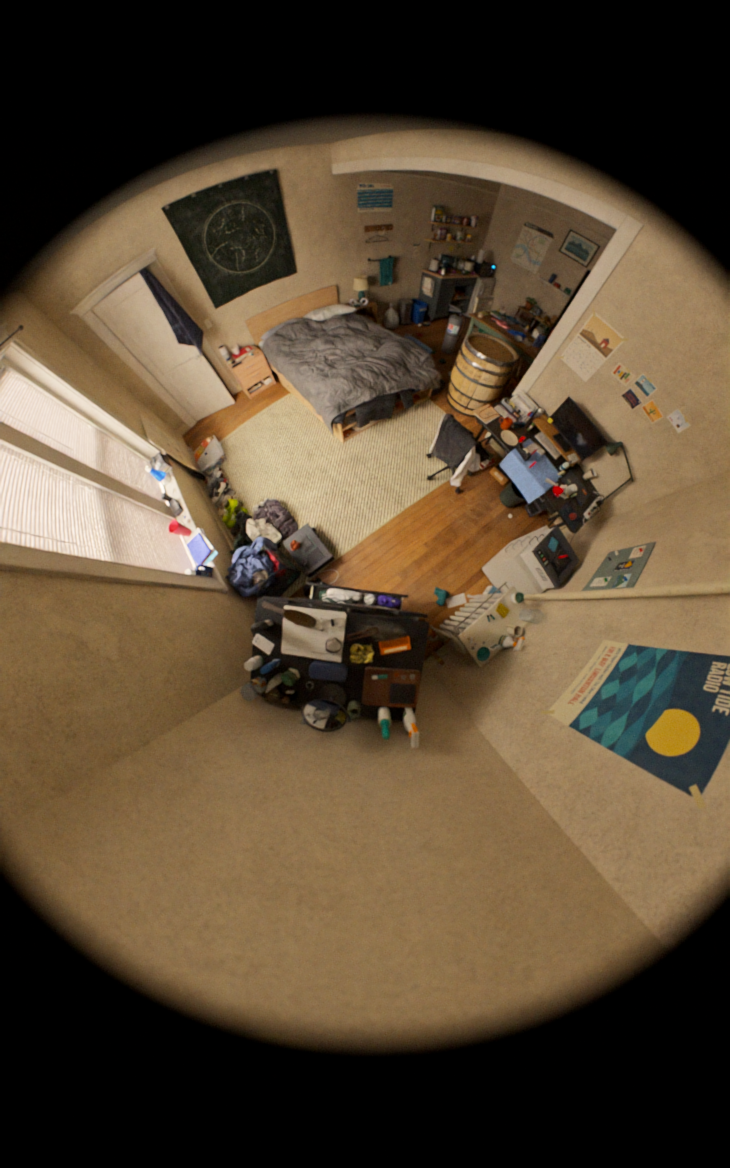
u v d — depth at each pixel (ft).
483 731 2.836
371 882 0.759
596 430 3.533
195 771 1.353
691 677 0.954
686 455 2.046
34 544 1.111
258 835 0.968
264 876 0.673
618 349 1.948
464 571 7.128
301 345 5.806
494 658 4.425
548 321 6.047
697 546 1.621
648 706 1.207
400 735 2.741
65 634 1.131
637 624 2.026
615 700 1.597
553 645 3.281
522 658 3.689
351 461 7.465
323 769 1.883
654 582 2.159
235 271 3.000
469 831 1.168
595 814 0.875
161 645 2.364
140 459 4.340
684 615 1.396
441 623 6.997
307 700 2.984
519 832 1.065
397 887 0.726
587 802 1.016
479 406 6.896
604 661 2.126
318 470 7.422
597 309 1.613
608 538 4.284
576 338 2.503
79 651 1.216
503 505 7.322
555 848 0.812
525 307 6.042
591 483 4.903
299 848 0.949
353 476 7.402
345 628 3.069
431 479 7.375
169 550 4.086
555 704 2.274
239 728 2.235
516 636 4.490
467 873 0.790
